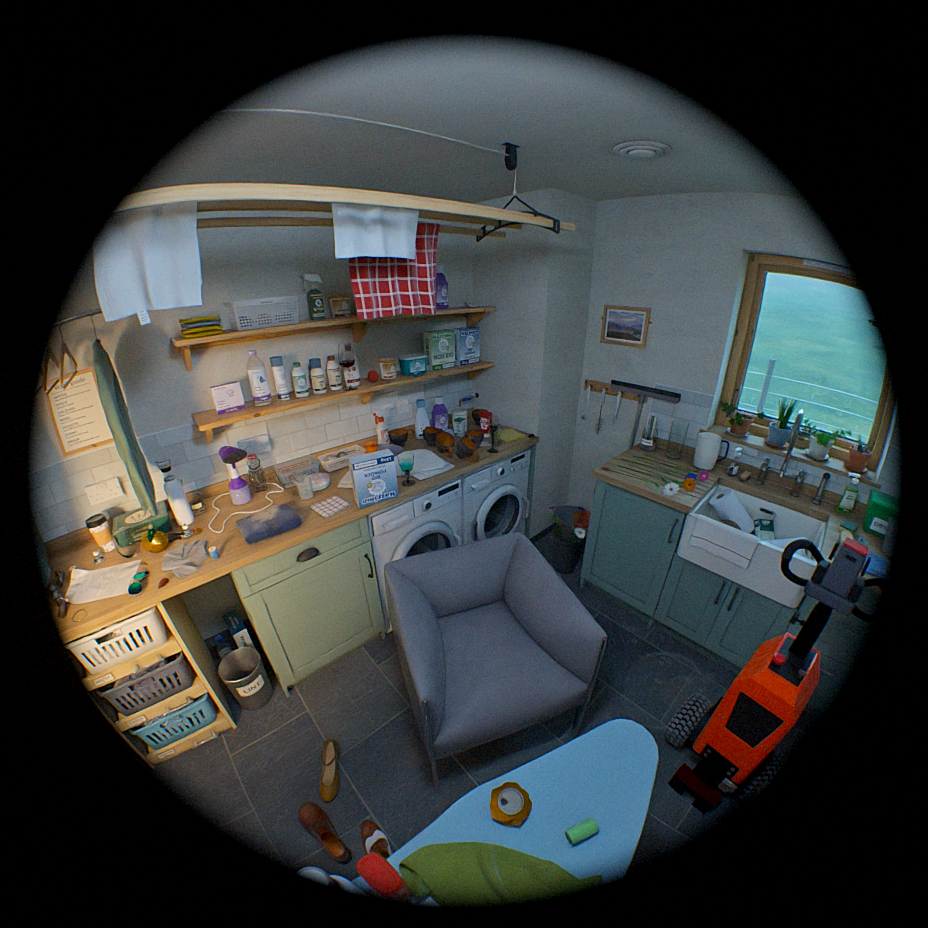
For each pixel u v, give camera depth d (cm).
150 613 126.2
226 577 201.5
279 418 194.9
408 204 90.5
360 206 98.7
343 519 165.4
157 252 78.0
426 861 59.1
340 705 178.3
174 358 153.6
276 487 190.2
